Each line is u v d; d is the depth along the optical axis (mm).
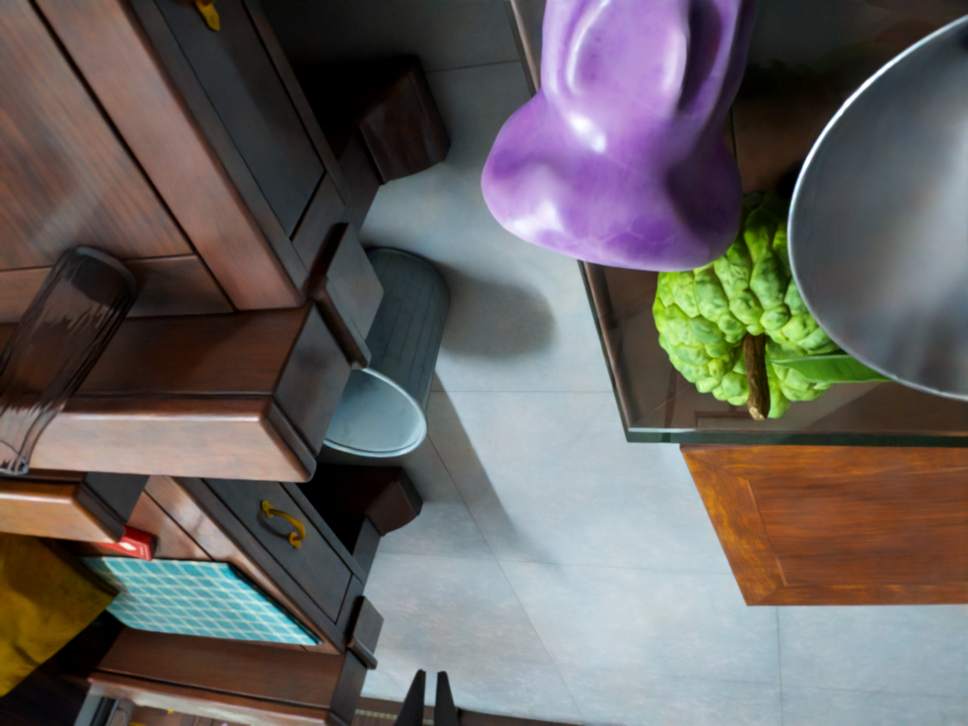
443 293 1319
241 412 752
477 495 1805
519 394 1508
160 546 1347
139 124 673
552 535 1869
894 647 1955
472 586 2157
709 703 2452
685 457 864
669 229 312
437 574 2146
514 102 1054
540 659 2446
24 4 601
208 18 681
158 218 755
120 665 1678
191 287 821
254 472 820
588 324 1334
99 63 632
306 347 810
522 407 1535
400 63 1023
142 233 775
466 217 1217
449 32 996
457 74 1039
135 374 827
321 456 1818
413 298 1253
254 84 746
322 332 836
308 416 814
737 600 1927
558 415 1531
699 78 288
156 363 829
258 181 755
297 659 1586
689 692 2416
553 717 2829
